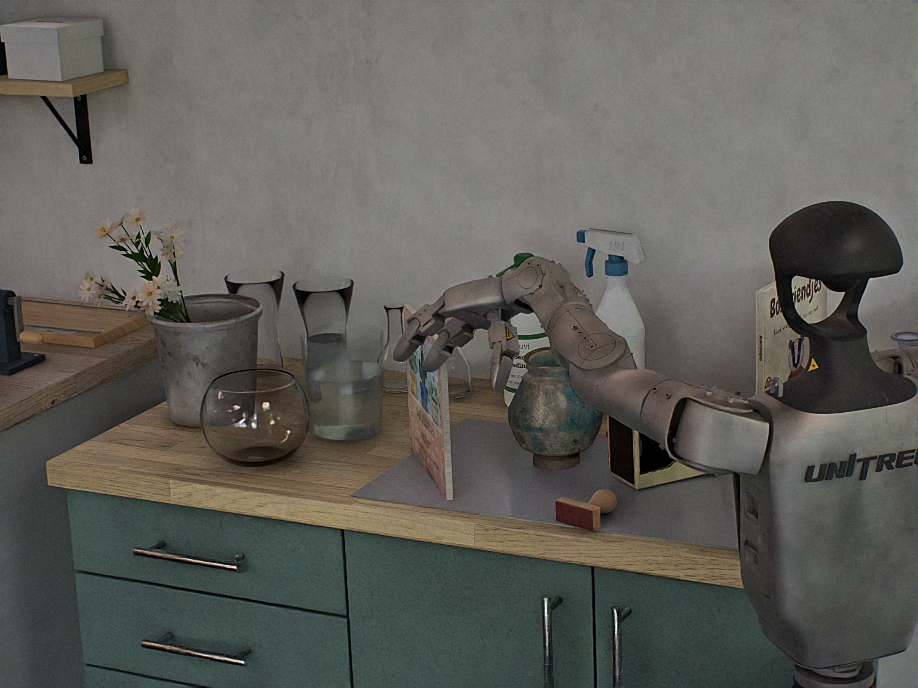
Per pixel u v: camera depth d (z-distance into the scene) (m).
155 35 3.248
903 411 2.081
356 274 3.199
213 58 3.211
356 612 2.686
